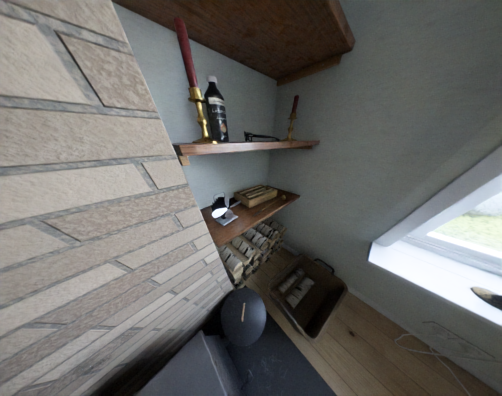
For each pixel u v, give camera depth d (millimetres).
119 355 369
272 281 850
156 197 218
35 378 234
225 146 275
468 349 567
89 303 232
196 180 605
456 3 288
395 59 376
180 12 285
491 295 415
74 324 233
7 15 89
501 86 295
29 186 129
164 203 233
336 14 299
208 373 332
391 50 373
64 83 115
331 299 819
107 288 241
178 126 450
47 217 147
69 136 130
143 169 186
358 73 438
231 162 695
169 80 378
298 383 600
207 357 356
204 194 680
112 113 141
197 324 705
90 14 108
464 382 597
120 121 148
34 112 112
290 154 780
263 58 450
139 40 310
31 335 196
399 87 393
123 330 328
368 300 866
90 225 177
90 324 255
